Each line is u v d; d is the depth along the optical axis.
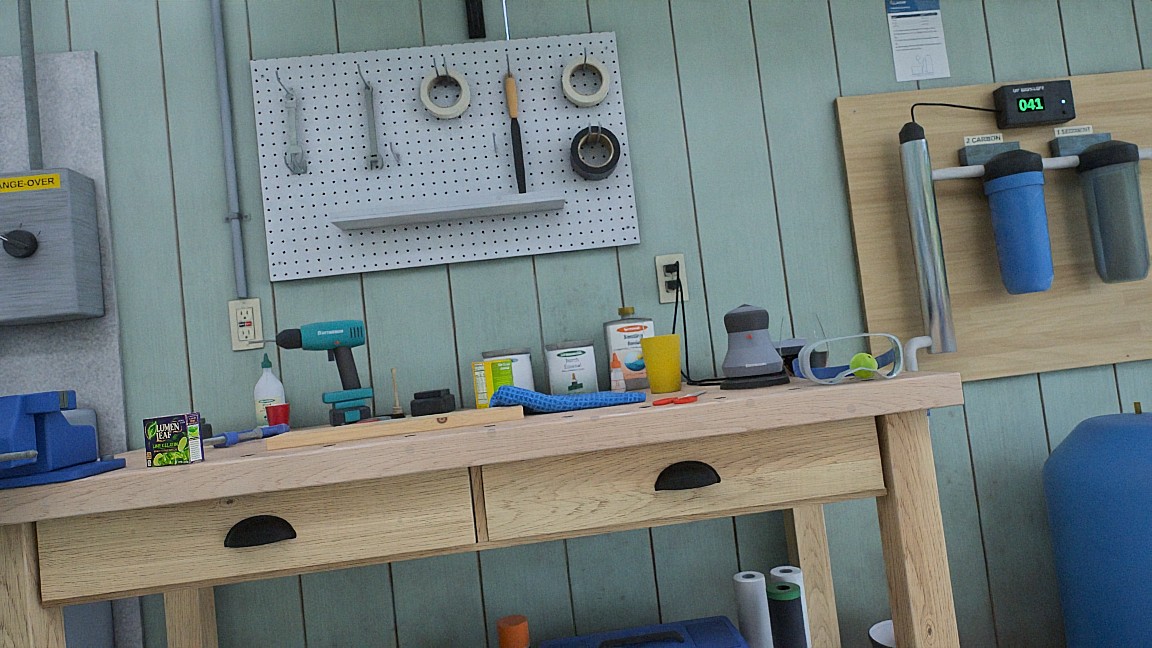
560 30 1.674
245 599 1.548
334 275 1.603
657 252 1.658
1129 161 1.585
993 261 1.693
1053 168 1.652
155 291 1.574
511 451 0.992
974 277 1.687
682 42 1.693
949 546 1.664
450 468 0.985
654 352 1.325
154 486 0.956
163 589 1.015
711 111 1.687
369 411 1.405
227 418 1.568
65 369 1.539
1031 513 1.683
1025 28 1.756
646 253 1.656
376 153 1.579
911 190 1.611
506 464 1.045
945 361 1.670
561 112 1.639
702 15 1.700
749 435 1.073
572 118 1.640
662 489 1.046
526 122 1.631
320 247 1.582
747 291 1.667
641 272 1.652
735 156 1.685
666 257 1.653
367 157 1.577
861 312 1.683
